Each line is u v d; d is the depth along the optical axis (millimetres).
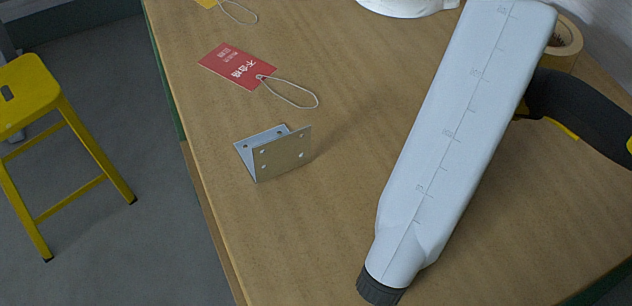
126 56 1853
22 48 1843
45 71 1124
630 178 495
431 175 338
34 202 1420
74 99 1704
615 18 571
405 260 364
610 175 497
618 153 376
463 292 415
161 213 1411
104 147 1564
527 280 421
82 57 1854
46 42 1922
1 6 1706
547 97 412
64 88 1742
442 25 655
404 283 377
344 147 516
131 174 1497
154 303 1236
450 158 329
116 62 1831
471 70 309
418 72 592
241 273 426
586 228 455
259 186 484
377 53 613
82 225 1376
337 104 555
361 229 455
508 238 449
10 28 1791
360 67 595
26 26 1822
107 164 1289
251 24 644
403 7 650
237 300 943
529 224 459
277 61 600
